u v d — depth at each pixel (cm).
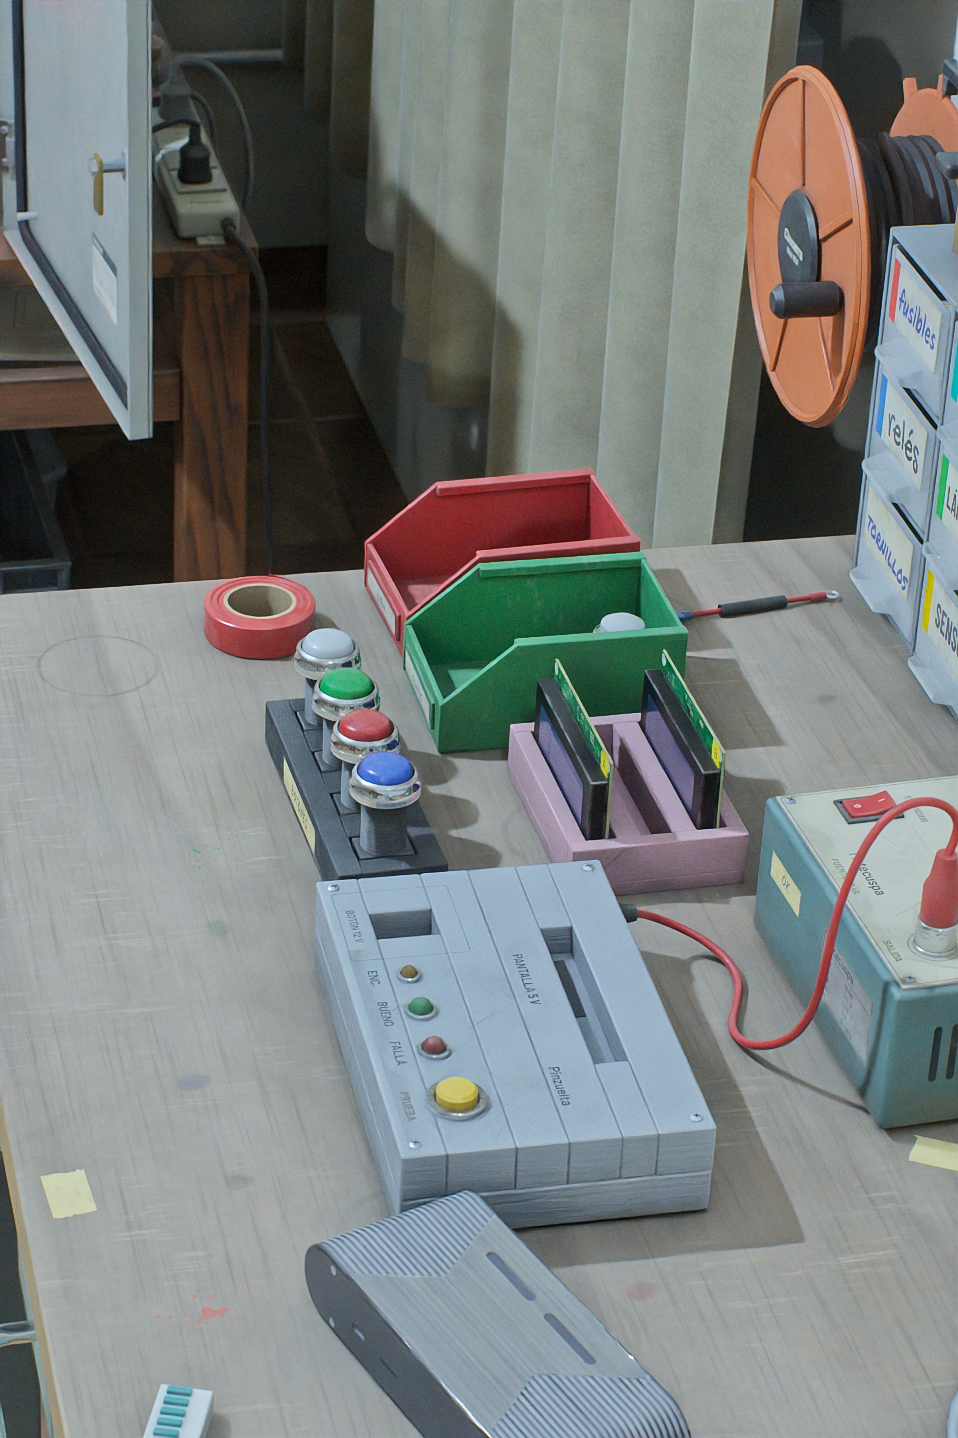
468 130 285.2
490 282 292.1
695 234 225.5
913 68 220.5
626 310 244.8
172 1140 147.3
